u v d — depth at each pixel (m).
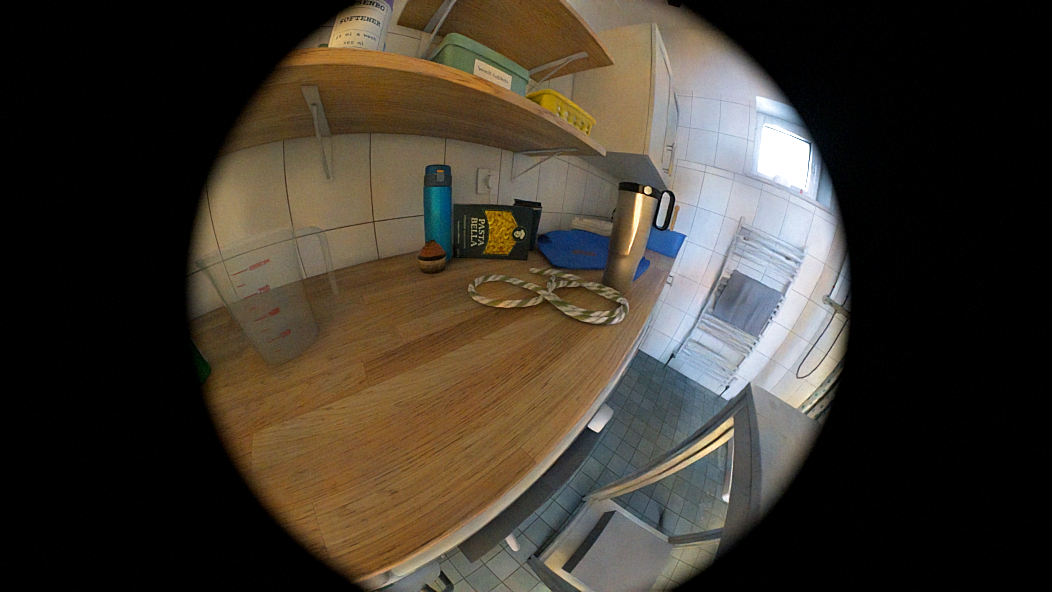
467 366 0.195
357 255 0.397
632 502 0.532
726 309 0.864
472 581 0.257
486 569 0.308
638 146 0.522
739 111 0.465
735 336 0.841
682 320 1.200
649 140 0.486
